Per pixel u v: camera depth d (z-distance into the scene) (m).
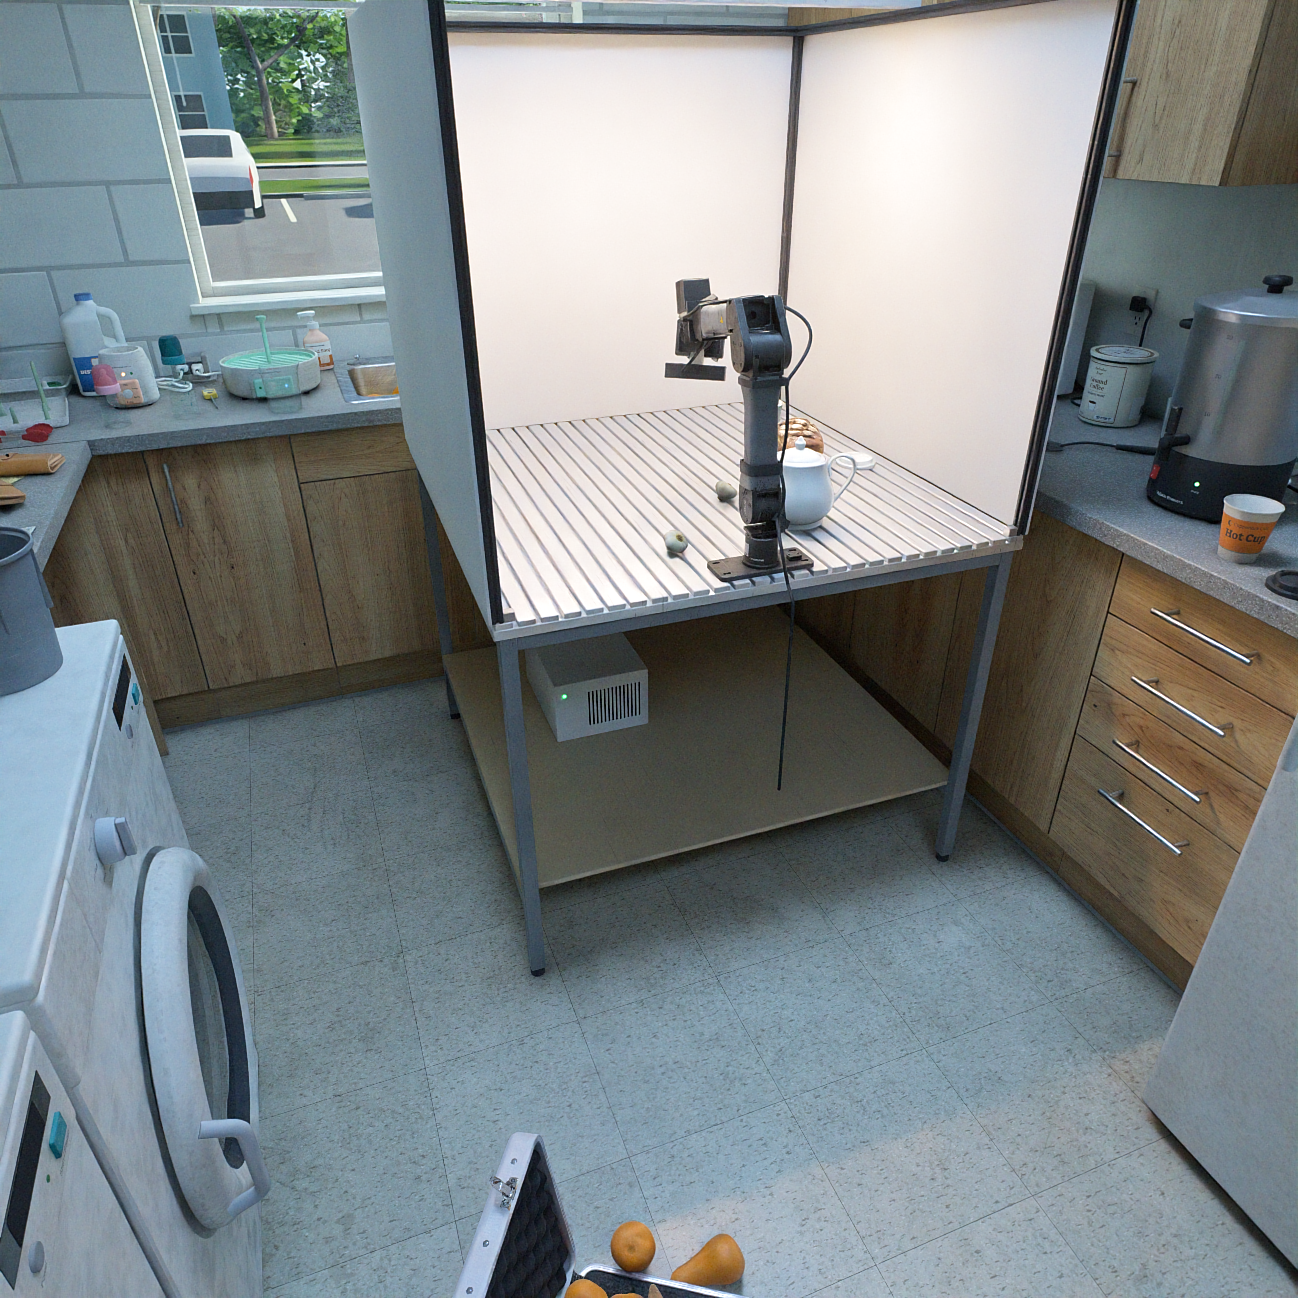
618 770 2.221
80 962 0.897
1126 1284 1.452
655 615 1.648
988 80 1.720
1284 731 1.529
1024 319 1.740
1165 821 1.794
